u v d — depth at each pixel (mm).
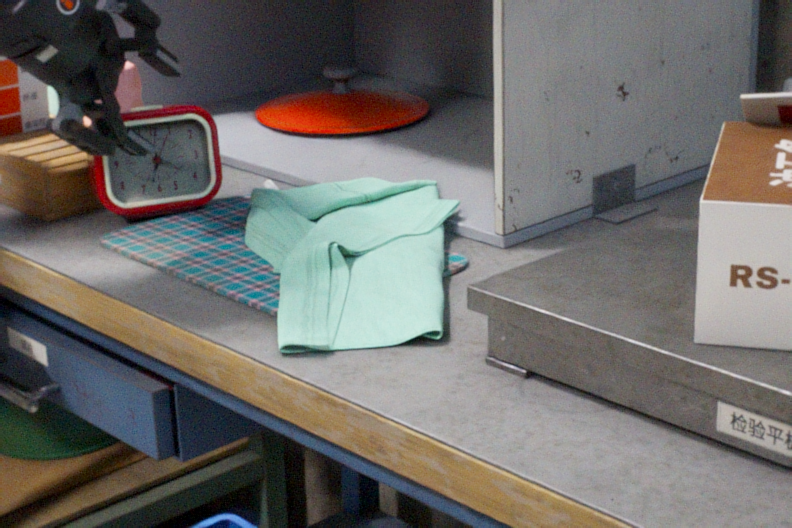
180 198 1406
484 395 1028
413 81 1890
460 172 1500
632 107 1393
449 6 1807
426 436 978
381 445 1013
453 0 1799
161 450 1268
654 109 1417
